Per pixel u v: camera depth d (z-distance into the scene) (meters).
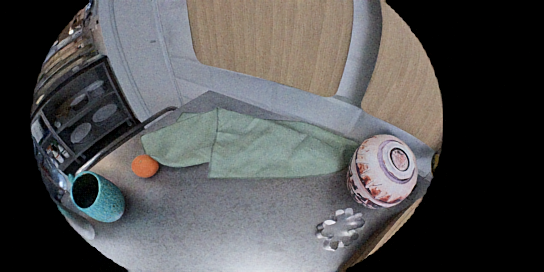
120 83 1.215
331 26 0.194
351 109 0.307
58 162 1.086
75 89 1.446
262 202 0.256
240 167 0.311
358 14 0.173
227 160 0.321
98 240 0.161
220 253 0.187
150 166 0.283
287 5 0.206
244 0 0.237
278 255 0.178
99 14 0.694
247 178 0.292
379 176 0.171
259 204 0.253
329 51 0.226
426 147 0.202
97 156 0.359
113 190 0.213
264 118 0.412
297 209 0.239
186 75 0.581
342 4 0.153
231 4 0.257
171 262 0.165
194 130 0.390
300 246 0.185
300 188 0.269
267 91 0.419
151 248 0.183
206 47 0.378
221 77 0.483
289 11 0.214
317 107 0.360
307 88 0.300
